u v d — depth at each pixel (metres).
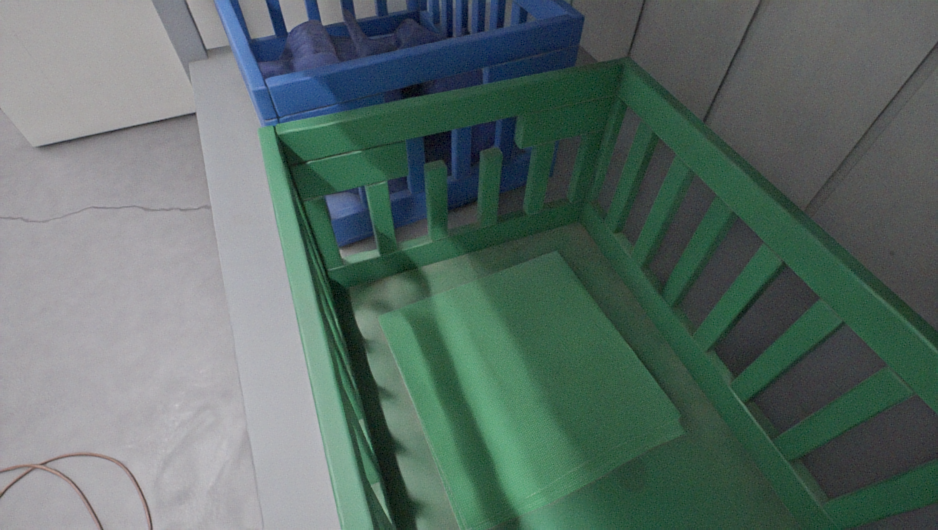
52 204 0.823
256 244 0.524
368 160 0.369
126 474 0.564
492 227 0.488
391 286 0.479
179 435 0.593
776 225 0.303
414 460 0.377
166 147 0.924
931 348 0.240
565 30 0.446
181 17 0.695
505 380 0.414
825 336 0.294
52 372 0.638
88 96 0.880
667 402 0.407
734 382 0.378
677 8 0.678
